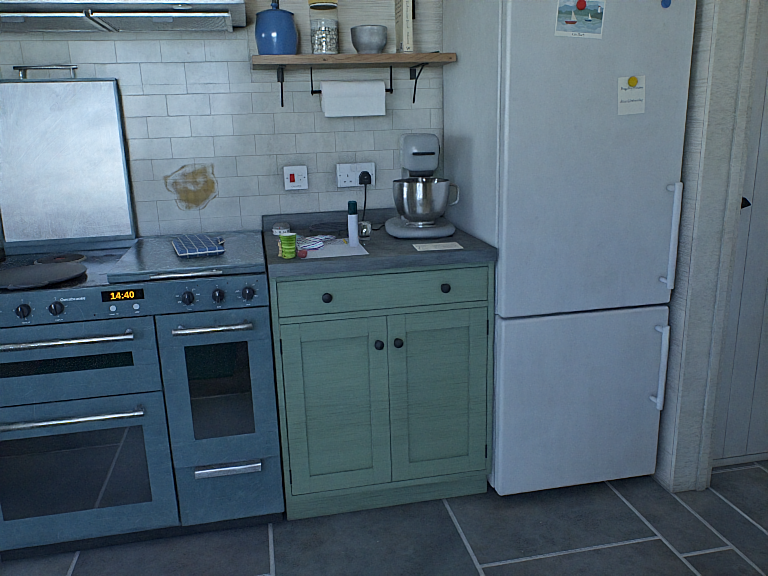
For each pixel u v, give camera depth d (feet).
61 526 6.452
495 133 6.532
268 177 8.007
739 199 6.716
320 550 6.697
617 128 6.488
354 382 6.826
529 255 6.642
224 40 7.529
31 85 7.161
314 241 7.244
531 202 6.503
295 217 8.154
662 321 7.149
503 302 6.725
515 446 7.176
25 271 6.371
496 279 6.867
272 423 6.622
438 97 8.173
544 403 7.112
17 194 7.347
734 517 7.024
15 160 7.275
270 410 6.583
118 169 7.500
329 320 6.586
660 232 6.871
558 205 6.568
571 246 6.709
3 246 7.574
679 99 6.541
